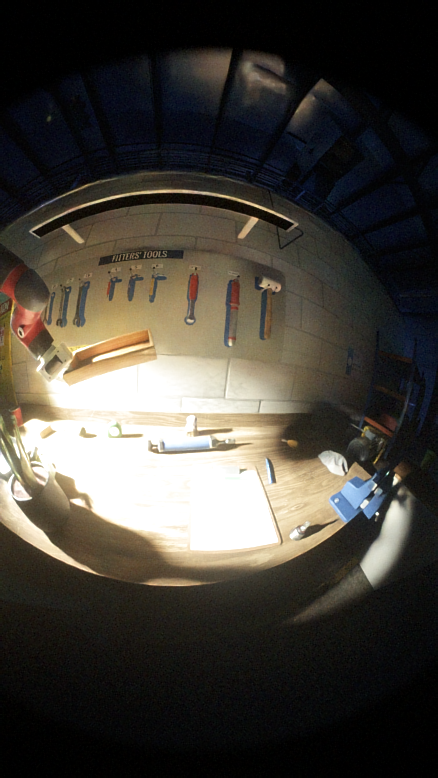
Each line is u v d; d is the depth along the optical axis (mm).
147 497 388
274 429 840
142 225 418
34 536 129
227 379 768
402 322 754
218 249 531
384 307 671
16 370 548
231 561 219
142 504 361
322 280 605
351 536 546
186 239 492
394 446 991
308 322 704
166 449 583
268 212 247
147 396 748
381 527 308
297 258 552
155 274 511
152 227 435
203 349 695
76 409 696
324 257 531
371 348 821
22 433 471
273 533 278
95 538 220
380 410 1164
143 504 361
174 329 649
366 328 748
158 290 576
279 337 711
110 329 605
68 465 419
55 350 307
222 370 750
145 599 368
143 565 192
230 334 635
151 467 511
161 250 496
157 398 757
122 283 536
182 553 239
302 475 483
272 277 594
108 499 347
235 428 831
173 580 169
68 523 224
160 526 304
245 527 307
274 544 246
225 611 317
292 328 712
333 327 725
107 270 492
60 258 382
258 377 782
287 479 473
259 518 331
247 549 245
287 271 589
